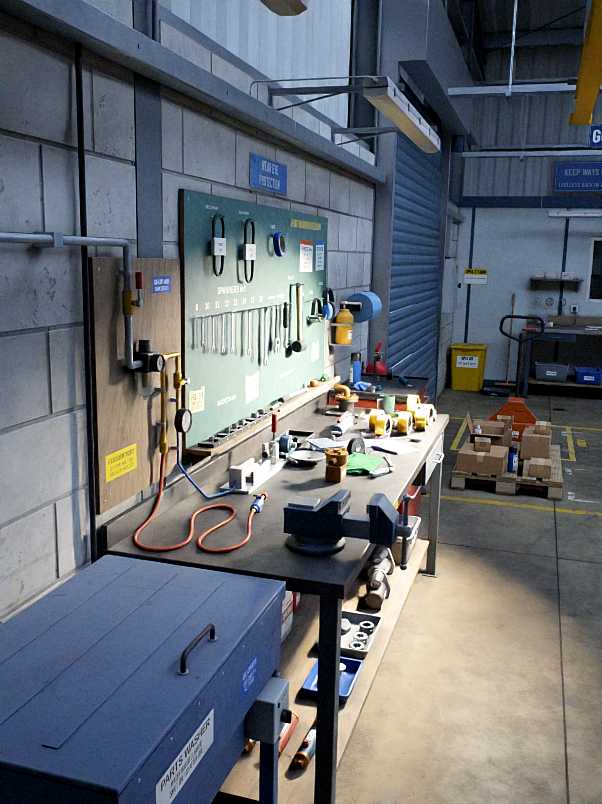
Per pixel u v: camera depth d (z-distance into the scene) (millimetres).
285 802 2156
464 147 10423
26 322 1778
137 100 2176
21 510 1813
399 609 3358
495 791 2514
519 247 10130
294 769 2296
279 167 3342
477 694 3073
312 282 3900
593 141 5650
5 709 1351
